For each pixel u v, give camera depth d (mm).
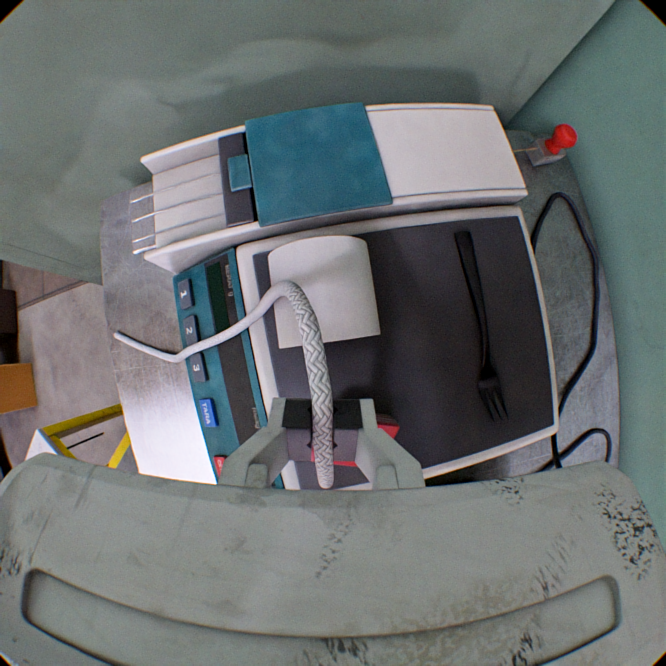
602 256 360
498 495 75
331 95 331
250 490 78
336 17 207
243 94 298
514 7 178
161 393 342
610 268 350
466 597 53
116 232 341
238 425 279
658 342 281
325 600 54
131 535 61
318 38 233
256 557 62
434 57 271
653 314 284
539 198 358
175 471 342
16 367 1045
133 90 233
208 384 292
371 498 77
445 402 258
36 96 171
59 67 156
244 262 262
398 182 251
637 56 163
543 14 177
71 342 1164
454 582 56
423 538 66
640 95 192
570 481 75
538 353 261
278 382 254
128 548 58
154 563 56
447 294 259
